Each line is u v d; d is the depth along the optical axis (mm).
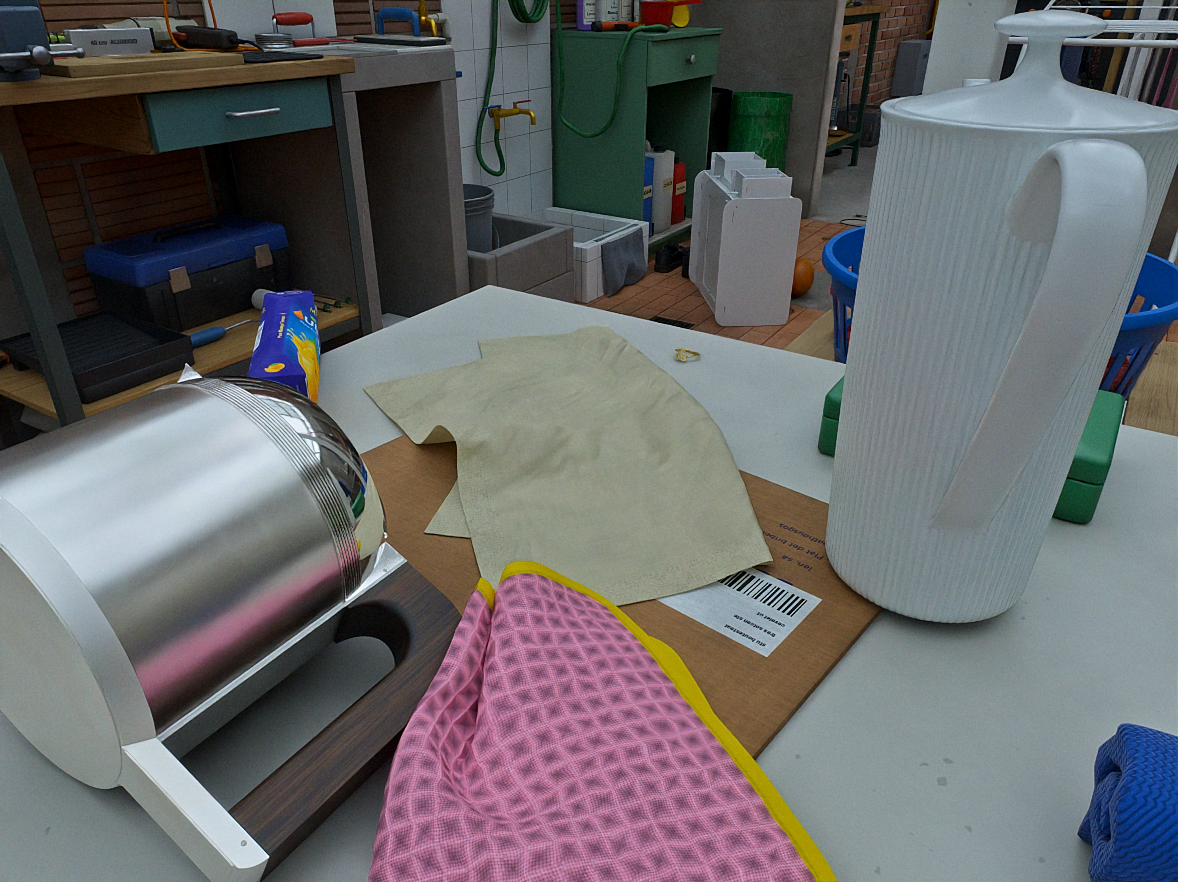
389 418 565
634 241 3211
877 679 357
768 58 3941
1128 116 282
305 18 2214
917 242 311
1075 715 341
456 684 311
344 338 2272
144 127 1552
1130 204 230
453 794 274
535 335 694
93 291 2030
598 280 3068
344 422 559
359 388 605
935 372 323
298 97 1778
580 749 295
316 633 319
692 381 620
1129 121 279
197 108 1602
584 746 296
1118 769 280
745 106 3800
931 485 343
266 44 2028
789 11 3814
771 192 2653
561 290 2863
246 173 2219
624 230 3161
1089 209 232
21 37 1289
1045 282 243
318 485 311
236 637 284
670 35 3084
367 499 332
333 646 372
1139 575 421
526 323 722
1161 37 2655
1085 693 351
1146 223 295
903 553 364
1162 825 242
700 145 3638
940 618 372
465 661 318
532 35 3107
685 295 3131
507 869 247
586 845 256
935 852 287
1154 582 416
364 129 2414
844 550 391
